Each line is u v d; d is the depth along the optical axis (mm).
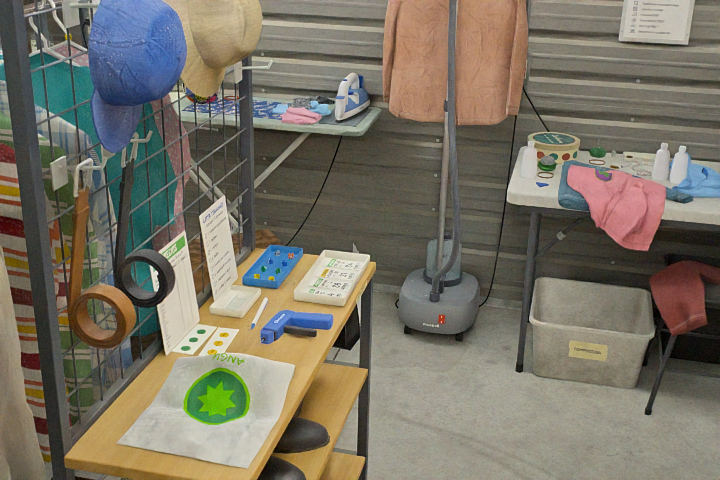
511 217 3937
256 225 4236
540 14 3591
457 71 3445
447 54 3437
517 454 3065
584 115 3710
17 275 1616
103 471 1490
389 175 3989
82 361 1771
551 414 3292
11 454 1568
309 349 1839
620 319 3756
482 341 3777
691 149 3641
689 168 3366
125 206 1563
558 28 3596
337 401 2186
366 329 2290
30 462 1563
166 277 1580
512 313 4018
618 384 3461
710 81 3543
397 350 3691
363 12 3754
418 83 3478
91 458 1496
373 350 3687
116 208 2020
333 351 3672
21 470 1577
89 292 1447
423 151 3903
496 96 3452
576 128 3717
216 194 4211
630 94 3621
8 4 1234
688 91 3570
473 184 3911
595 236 3858
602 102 3657
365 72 3840
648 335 3346
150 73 1323
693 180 3309
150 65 1317
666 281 3253
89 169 1380
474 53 3407
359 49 3812
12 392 1510
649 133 3657
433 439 3132
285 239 4209
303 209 4133
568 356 3459
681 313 3177
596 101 3661
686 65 3533
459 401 3355
